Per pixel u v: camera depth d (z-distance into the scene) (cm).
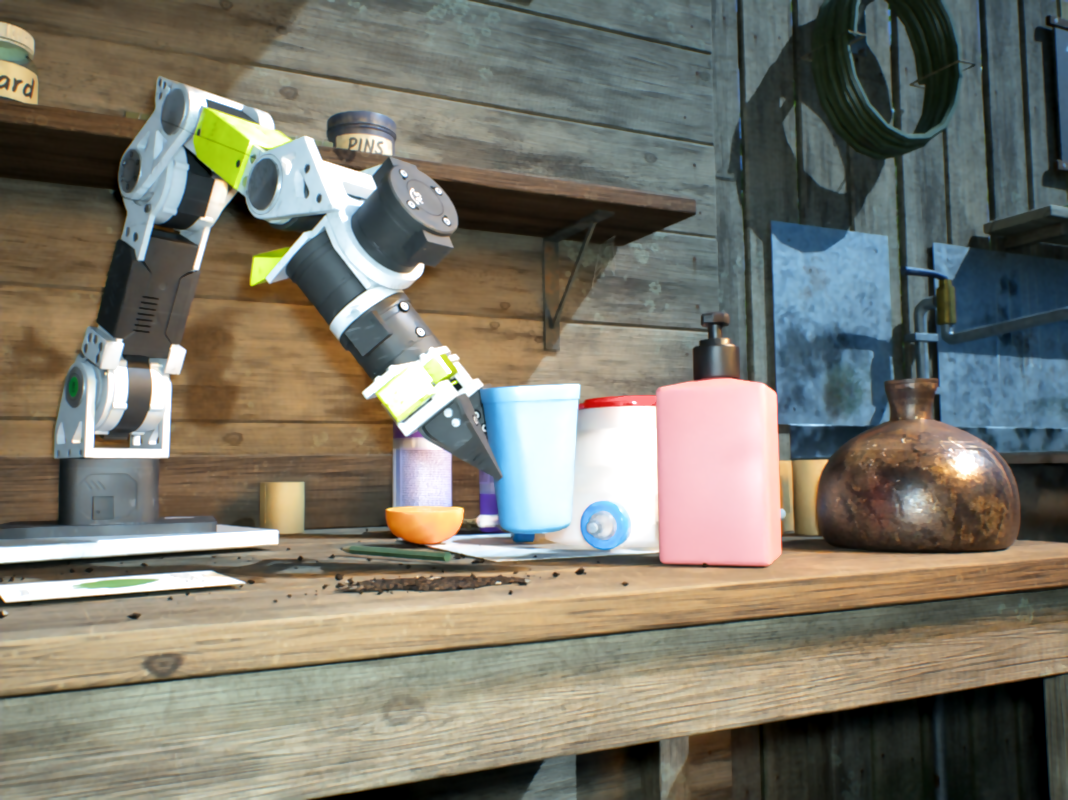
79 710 41.2
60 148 92.3
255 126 72.3
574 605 50.2
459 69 127.0
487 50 129.1
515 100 130.4
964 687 65.6
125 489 80.8
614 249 135.8
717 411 63.8
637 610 51.9
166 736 42.7
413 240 58.3
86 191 105.1
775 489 66.4
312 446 114.4
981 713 175.4
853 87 156.7
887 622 62.8
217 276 110.8
